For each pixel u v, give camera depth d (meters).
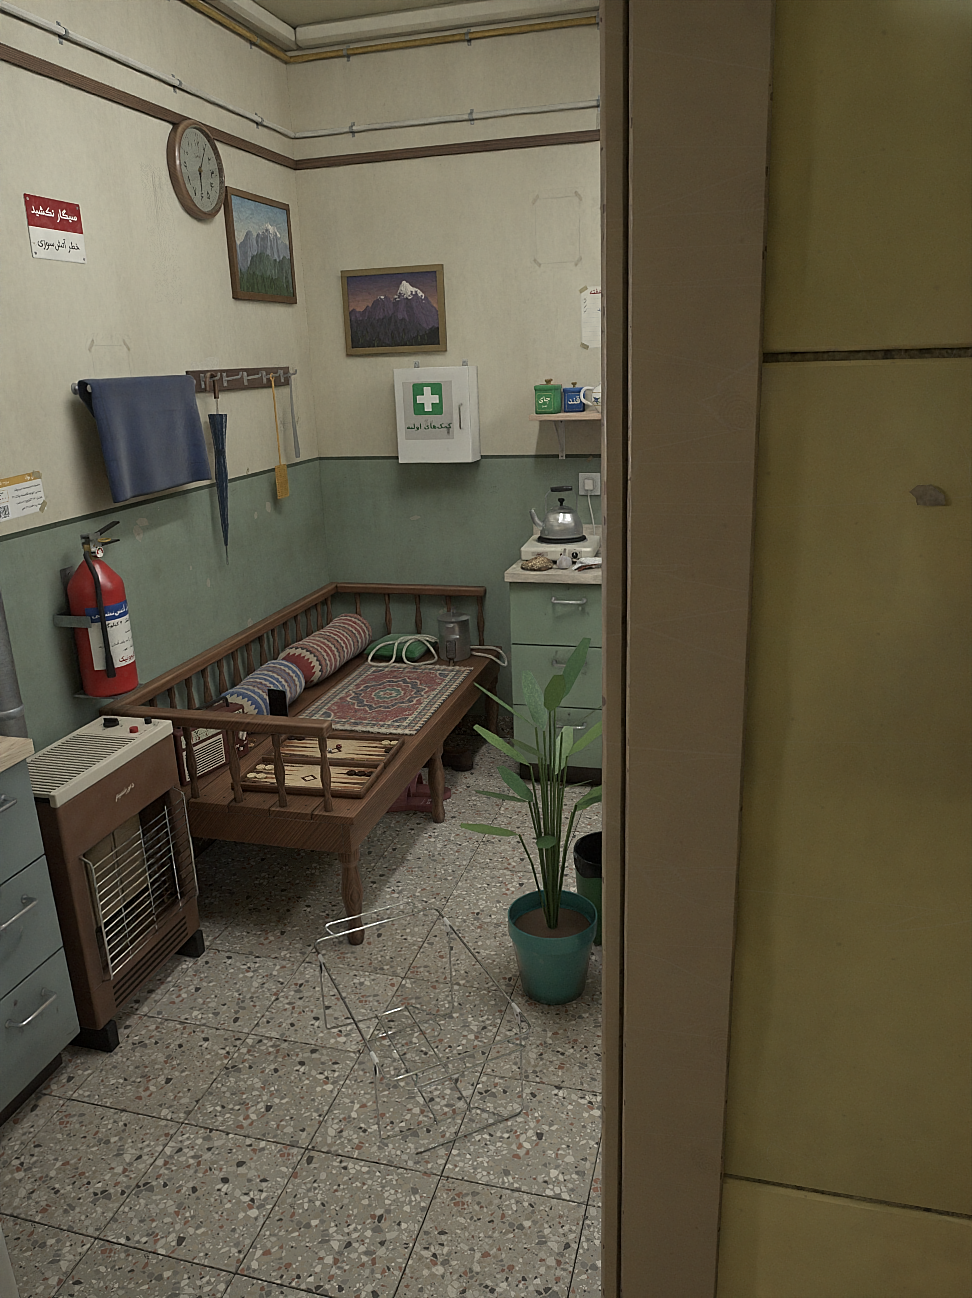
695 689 0.330
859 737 0.326
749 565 0.313
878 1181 0.375
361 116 3.538
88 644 2.494
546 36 3.296
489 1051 2.261
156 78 2.801
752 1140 0.385
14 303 2.309
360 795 2.636
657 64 0.278
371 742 3.018
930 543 0.302
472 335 3.666
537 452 3.731
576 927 2.429
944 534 0.300
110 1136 2.036
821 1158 0.379
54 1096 2.160
